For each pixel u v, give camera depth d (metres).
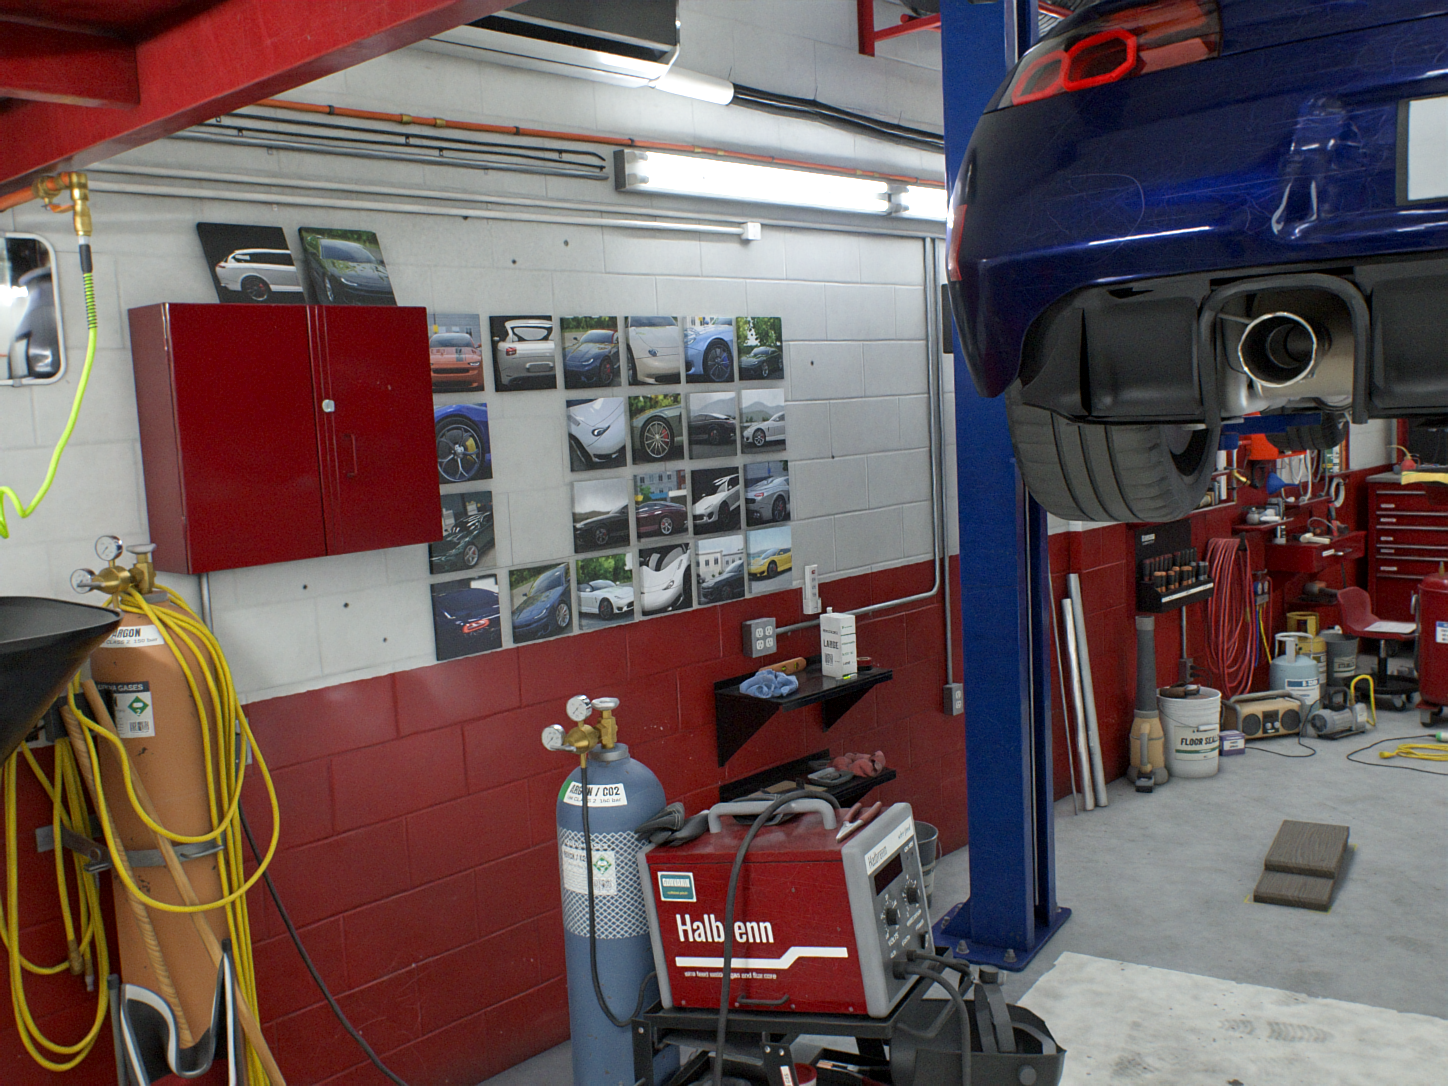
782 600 4.551
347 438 3.124
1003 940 4.382
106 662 2.659
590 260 3.879
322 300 3.178
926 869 4.729
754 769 4.484
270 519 2.994
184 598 3.055
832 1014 2.493
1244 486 7.215
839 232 4.689
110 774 2.694
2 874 2.799
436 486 3.306
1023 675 4.269
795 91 4.491
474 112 3.569
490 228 3.622
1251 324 1.866
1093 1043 3.766
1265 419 4.436
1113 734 6.171
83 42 1.890
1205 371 1.943
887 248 4.891
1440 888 4.747
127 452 2.949
